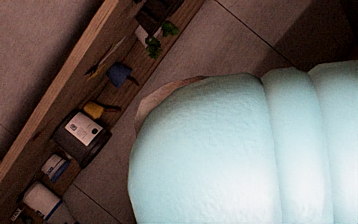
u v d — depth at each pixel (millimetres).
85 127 2843
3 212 3220
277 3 2808
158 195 71
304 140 70
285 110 71
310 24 2800
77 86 2593
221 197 70
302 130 70
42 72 3287
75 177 3436
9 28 3245
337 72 74
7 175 2648
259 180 69
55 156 3250
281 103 71
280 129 70
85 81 2661
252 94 73
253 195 70
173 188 71
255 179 69
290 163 70
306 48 2845
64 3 3104
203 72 3031
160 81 3113
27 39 3239
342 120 70
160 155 71
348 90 72
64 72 2354
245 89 73
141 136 75
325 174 70
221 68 2997
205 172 70
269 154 70
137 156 74
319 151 70
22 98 3383
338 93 72
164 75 3095
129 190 75
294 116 71
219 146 70
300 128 70
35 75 3306
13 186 2946
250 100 72
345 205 70
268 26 2858
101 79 2946
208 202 70
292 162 70
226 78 76
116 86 2934
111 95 3181
